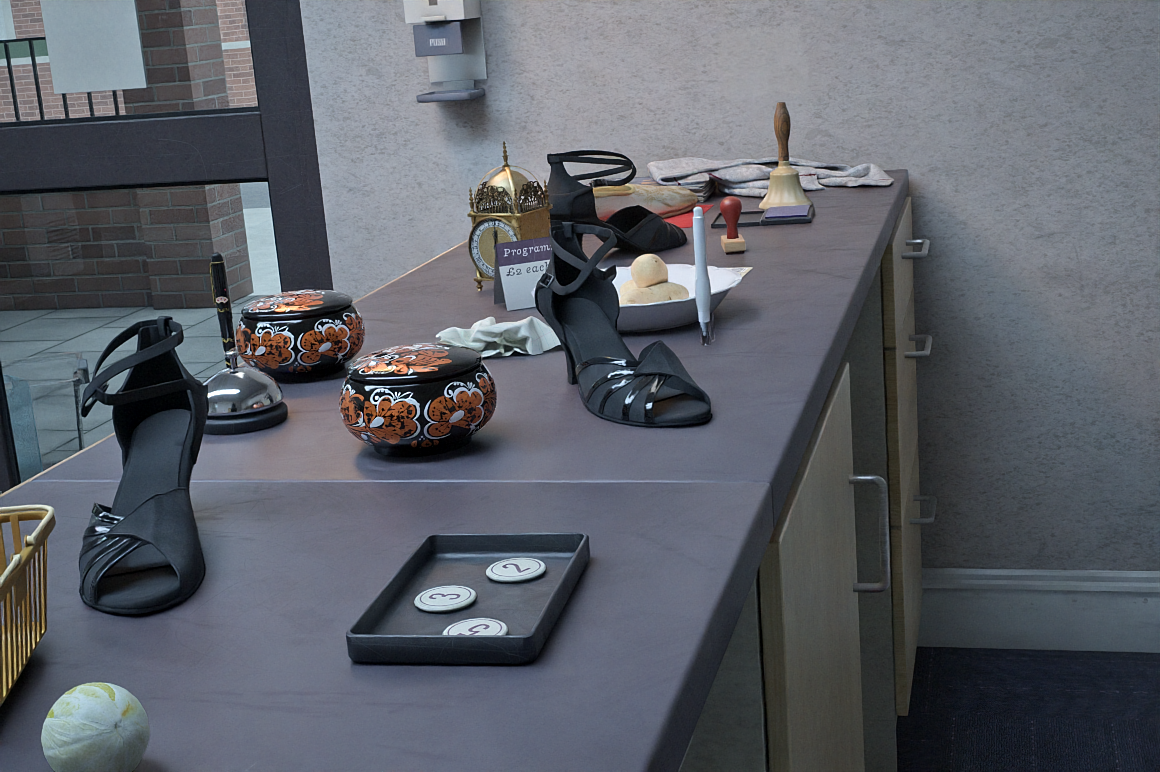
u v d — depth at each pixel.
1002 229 2.843
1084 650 2.980
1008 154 2.808
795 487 1.305
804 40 2.843
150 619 1.007
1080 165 2.783
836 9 2.816
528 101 2.993
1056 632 2.984
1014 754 2.619
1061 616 2.974
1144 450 2.880
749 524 1.093
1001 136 2.803
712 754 1.239
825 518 1.468
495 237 1.971
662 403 1.380
